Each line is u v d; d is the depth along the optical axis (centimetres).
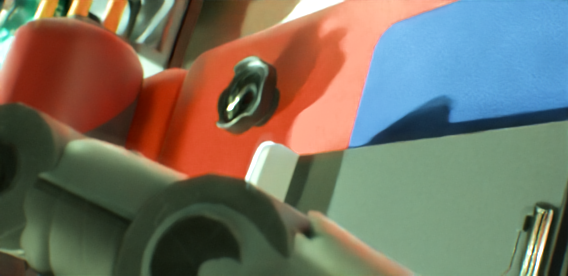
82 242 15.2
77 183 15.5
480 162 85.4
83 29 137.4
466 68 97.3
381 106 104.3
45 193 15.6
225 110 120.7
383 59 107.2
